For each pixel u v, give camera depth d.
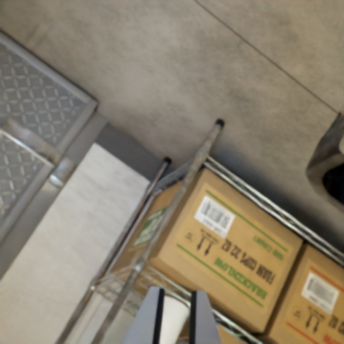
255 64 1.847
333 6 1.566
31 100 2.274
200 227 2.023
